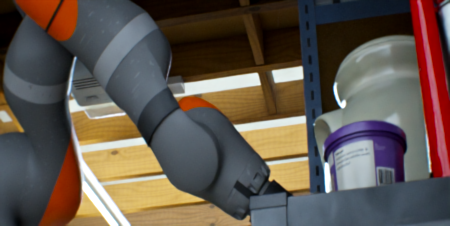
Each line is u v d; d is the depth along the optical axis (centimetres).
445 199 80.0
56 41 148.3
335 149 90.6
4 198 155.4
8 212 155.3
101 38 136.7
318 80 179.6
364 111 120.6
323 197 82.9
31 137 154.2
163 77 135.1
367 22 191.4
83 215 479.9
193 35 359.6
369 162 87.7
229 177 135.0
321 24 191.8
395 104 118.6
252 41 337.3
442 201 80.0
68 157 158.9
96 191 440.9
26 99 149.4
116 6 137.8
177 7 323.3
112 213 465.9
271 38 356.1
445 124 93.6
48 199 159.2
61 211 162.3
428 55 97.8
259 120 391.0
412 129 116.3
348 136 89.4
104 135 401.9
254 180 135.8
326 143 91.8
